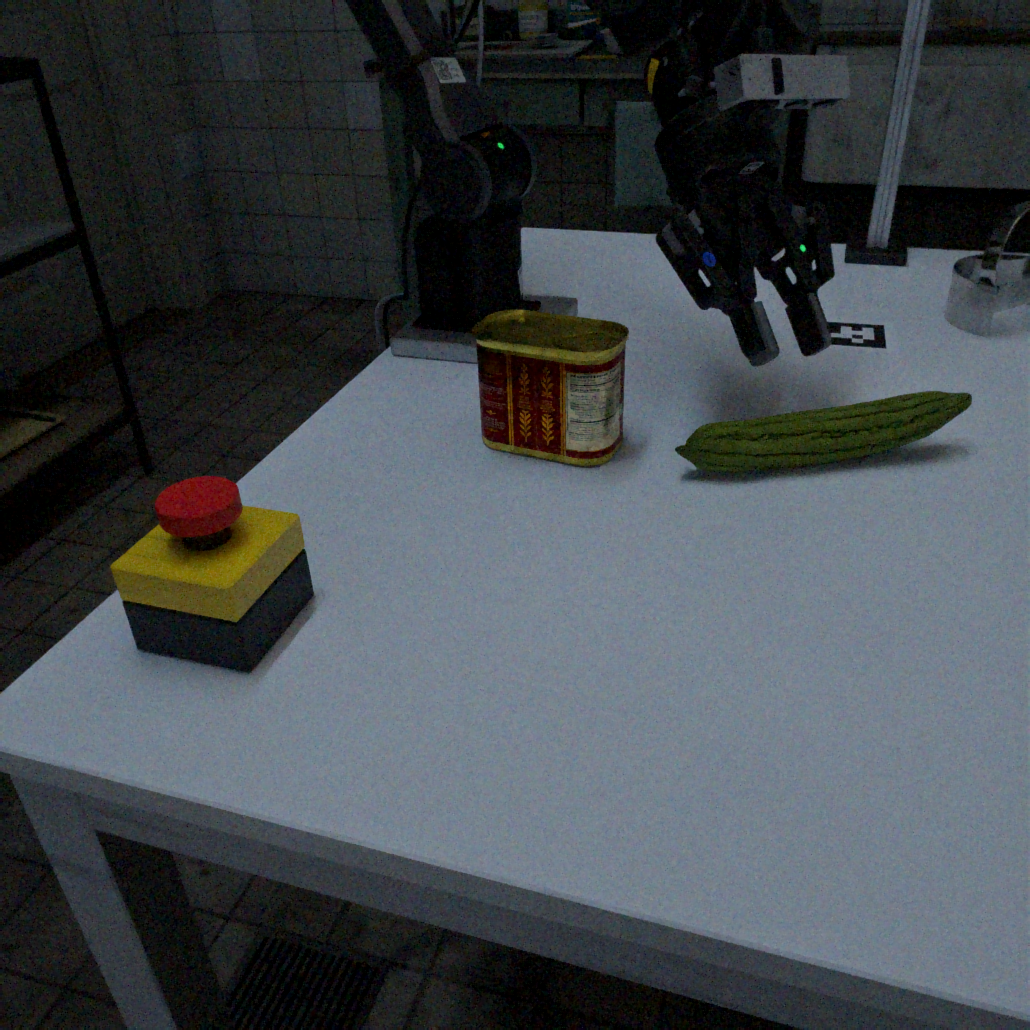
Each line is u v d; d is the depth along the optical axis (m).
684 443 0.651
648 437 0.660
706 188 0.611
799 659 0.458
